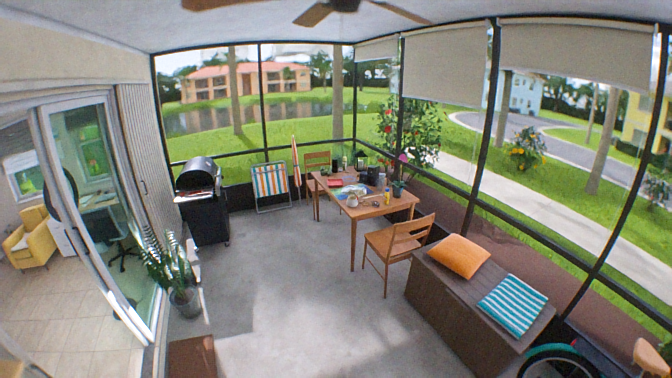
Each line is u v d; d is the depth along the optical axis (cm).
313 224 333.1
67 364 94.8
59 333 116.0
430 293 178.4
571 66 95.7
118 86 144.2
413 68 232.5
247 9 148.1
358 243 294.4
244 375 139.8
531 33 112.7
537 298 128.7
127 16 97.8
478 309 133.9
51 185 77.6
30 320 108.2
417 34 213.5
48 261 195.0
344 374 146.4
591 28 74.7
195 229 255.2
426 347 163.4
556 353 89.7
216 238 271.1
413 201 239.7
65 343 110.7
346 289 226.3
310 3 149.1
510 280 149.5
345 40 310.4
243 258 263.6
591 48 79.6
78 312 147.1
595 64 80.8
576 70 93.5
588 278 103.5
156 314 171.9
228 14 152.3
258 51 284.1
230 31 208.0
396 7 85.7
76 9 59.0
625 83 67.2
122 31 119.6
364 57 313.7
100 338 132.8
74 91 89.2
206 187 235.0
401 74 255.0
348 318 194.6
